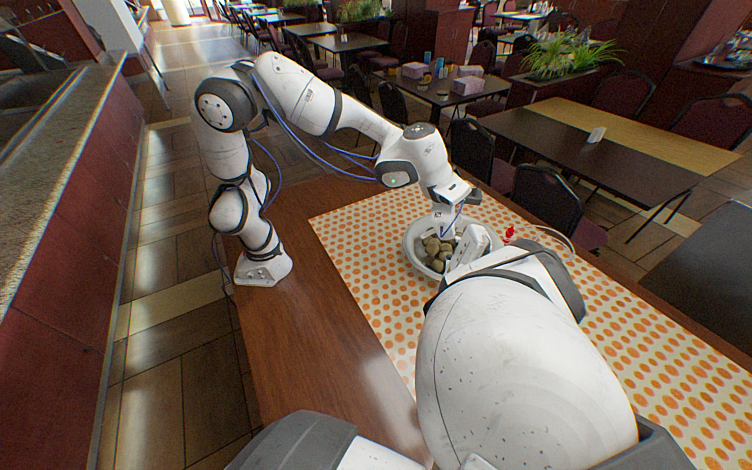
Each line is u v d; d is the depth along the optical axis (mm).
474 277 226
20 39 2804
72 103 2227
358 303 959
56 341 1254
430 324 170
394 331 882
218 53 7580
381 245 1151
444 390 120
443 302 187
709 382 747
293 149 3454
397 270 1055
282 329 904
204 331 1756
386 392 761
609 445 98
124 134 3032
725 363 779
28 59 2871
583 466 97
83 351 1374
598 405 101
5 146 1644
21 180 1401
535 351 111
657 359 793
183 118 4316
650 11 2401
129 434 1377
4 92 2584
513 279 209
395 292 986
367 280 1027
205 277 2064
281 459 102
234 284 1040
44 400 1101
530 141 1811
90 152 2194
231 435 1359
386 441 683
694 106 1906
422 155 596
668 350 810
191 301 1919
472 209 1294
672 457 92
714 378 753
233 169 716
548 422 100
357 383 780
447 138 3514
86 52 3156
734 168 2816
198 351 1665
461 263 609
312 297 987
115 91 3300
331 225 1251
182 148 3585
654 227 2264
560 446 98
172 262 2183
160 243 2341
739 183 2637
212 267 2131
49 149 1643
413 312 927
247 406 1447
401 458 124
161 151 3546
